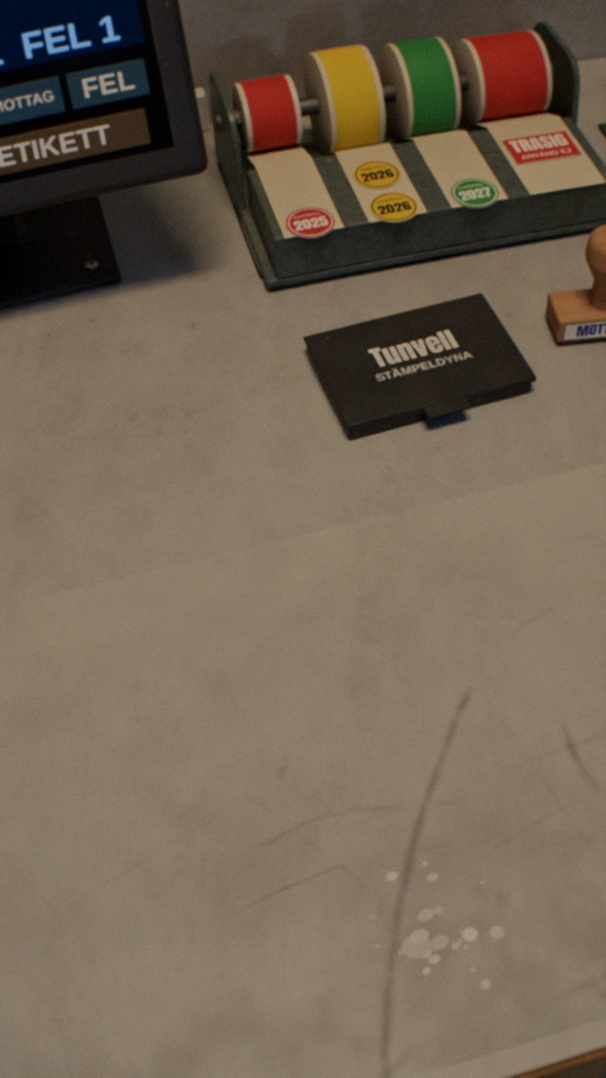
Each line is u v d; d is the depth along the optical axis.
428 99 0.781
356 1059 0.494
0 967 0.524
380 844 0.551
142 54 0.665
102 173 0.686
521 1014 0.501
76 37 0.655
